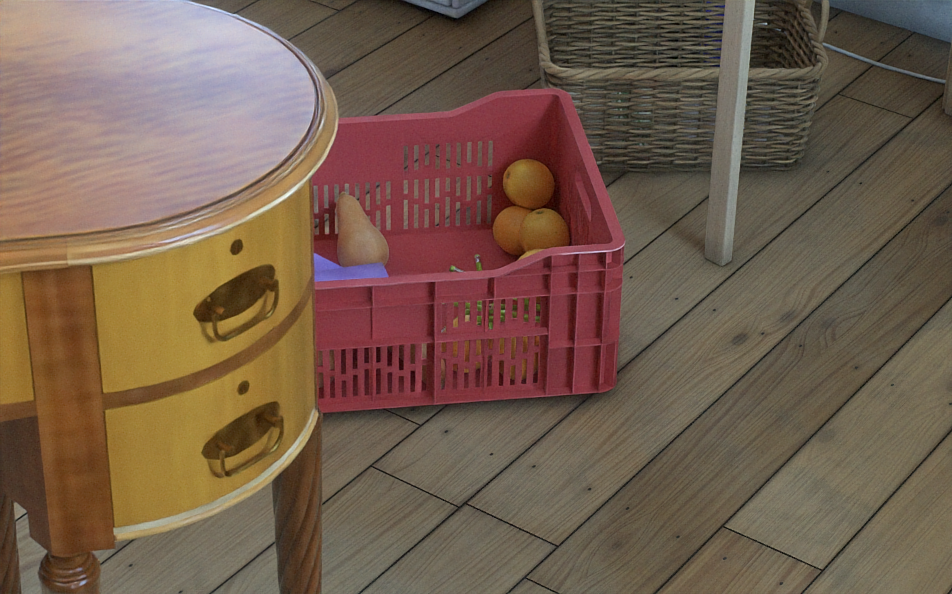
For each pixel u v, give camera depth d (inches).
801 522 101.10
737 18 111.23
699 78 122.90
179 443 68.52
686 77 122.77
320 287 102.87
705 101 124.06
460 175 118.35
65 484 68.04
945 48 140.10
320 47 138.88
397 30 140.96
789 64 131.73
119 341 65.74
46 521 68.77
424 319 105.20
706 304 115.71
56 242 63.11
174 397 67.59
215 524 100.33
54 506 68.40
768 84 134.77
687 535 100.22
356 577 97.48
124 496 68.71
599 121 130.38
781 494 102.76
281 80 71.01
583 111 124.11
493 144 117.66
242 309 67.70
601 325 106.39
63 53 72.30
